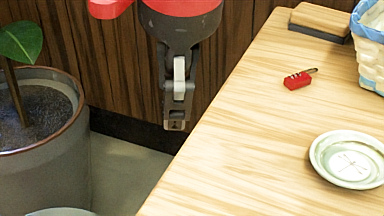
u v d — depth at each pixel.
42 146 0.924
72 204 1.089
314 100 0.692
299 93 0.705
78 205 1.116
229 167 0.594
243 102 0.693
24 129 1.005
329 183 0.570
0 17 1.320
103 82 1.300
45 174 0.965
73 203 1.090
